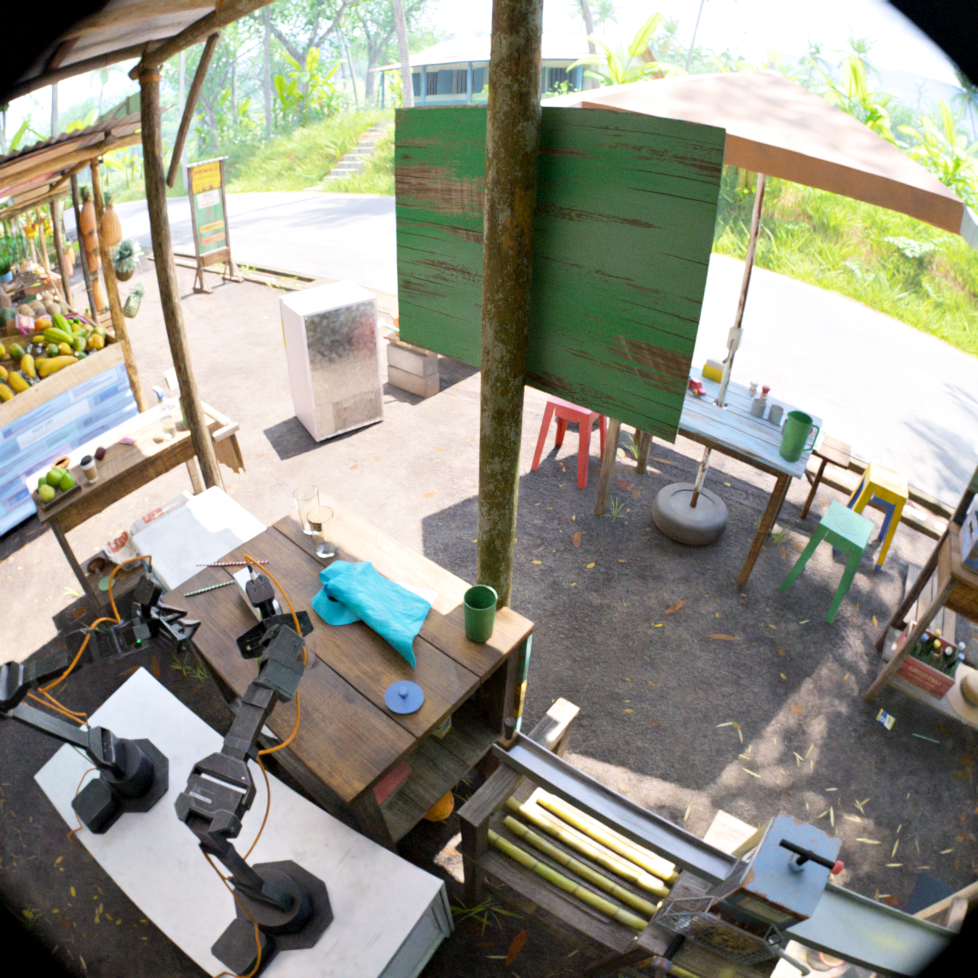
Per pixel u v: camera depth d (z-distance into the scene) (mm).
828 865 642
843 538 2223
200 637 1168
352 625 1233
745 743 1915
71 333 3063
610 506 3056
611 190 727
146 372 4404
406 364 3889
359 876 936
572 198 772
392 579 1350
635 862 1096
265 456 3346
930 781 1631
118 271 2742
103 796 922
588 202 760
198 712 1938
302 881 903
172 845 916
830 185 1087
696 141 609
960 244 7246
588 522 2946
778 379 4395
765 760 1846
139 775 979
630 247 759
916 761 1724
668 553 2772
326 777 936
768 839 741
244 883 736
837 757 1813
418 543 2783
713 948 785
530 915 1261
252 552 1399
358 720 1042
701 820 1675
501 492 1085
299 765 1373
